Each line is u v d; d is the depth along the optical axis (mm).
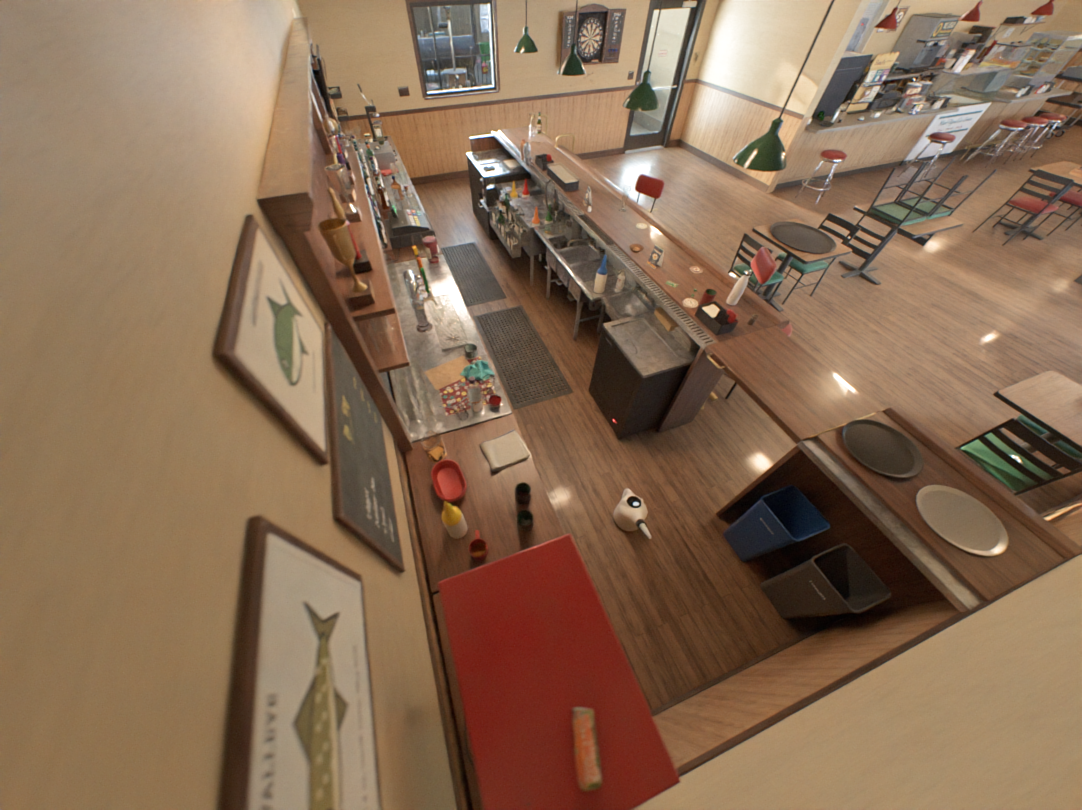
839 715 1060
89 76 462
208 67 875
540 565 957
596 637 856
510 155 5018
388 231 3373
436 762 1022
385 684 826
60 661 257
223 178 771
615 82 6375
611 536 2632
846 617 2199
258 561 479
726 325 2319
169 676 333
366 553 962
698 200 6018
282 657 469
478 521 1780
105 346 369
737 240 5203
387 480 1386
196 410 474
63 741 246
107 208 426
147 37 633
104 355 365
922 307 4218
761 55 5618
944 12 7407
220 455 495
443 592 919
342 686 597
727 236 5277
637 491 2845
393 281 3061
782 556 2534
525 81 5932
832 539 2139
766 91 5697
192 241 583
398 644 1000
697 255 2946
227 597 431
